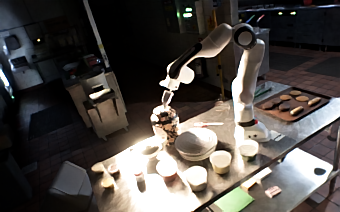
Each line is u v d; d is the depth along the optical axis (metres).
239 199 1.841
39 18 6.814
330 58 4.555
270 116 1.683
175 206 1.170
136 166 1.513
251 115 1.427
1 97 5.551
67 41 5.355
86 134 3.982
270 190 1.838
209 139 1.481
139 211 1.191
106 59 3.541
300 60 4.793
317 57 4.750
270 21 5.748
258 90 2.029
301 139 1.401
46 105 5.781
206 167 1.366
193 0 3.834
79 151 3.547
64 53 6.745
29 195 2.798
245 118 1.425
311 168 1.970
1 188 2.597
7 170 2.559
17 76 7.030
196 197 1.191
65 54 6.784
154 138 1.758
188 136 1.561
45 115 5.182
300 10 4.996
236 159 1.370
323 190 2.078
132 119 4.102
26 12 6.624
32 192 2.931
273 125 1.581
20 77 7.075
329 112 1.574
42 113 5.344
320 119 1.529
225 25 1.211
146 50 6.628
